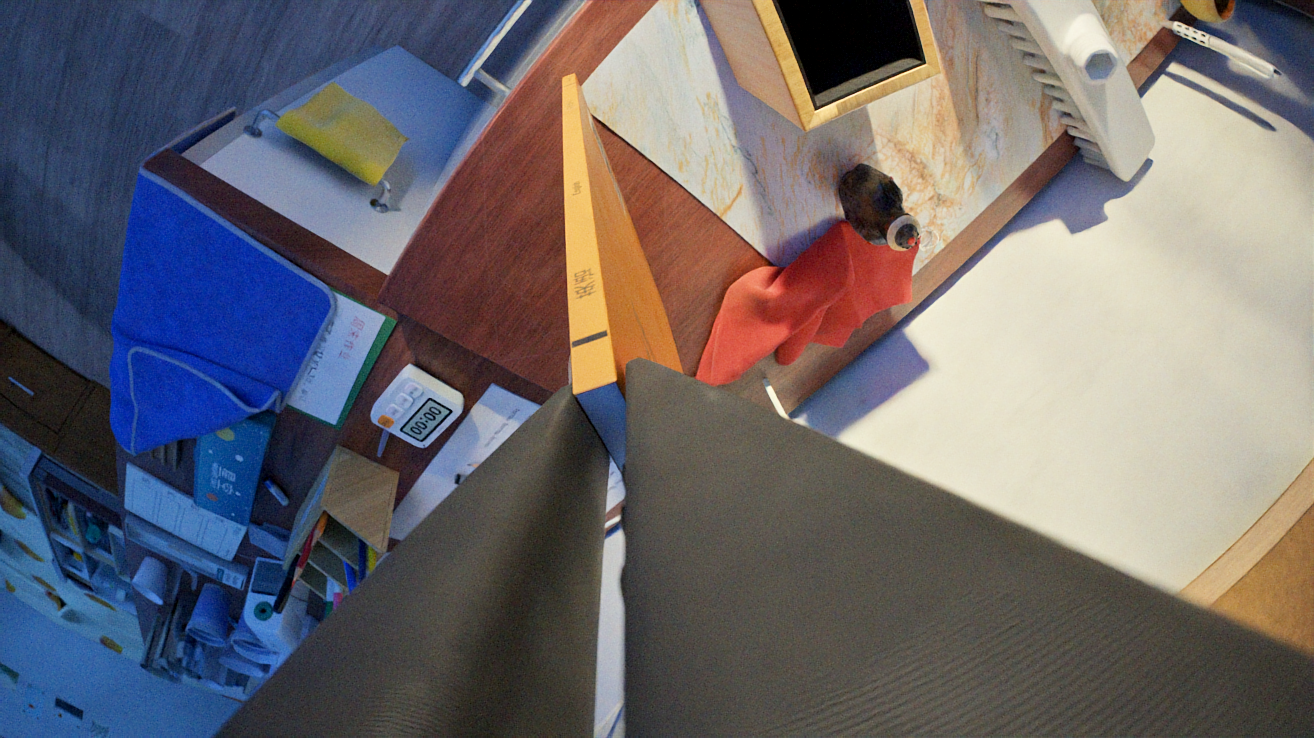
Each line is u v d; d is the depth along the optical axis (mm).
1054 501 298
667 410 58
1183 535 212
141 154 803
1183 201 274
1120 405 282
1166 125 296
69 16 516
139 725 1217
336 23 781
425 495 547
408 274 347
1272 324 194
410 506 557
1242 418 201
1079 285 339
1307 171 172
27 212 741
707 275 390
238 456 436
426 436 466
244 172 362
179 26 664
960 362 406
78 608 1022
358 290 379
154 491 477
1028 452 329
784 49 196
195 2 647
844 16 249
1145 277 292
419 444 472
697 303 405
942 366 419
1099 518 266
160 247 306
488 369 452
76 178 762
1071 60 235
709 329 423
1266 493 171
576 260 119
